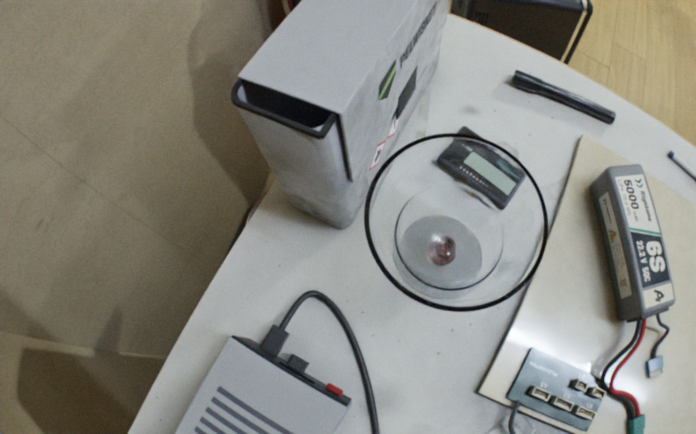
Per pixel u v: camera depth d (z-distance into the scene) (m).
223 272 0.393
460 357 0.351
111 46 0.447
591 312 0.345
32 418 0.313
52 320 0.536
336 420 0.289
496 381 0.333
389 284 0.379
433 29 0.336
